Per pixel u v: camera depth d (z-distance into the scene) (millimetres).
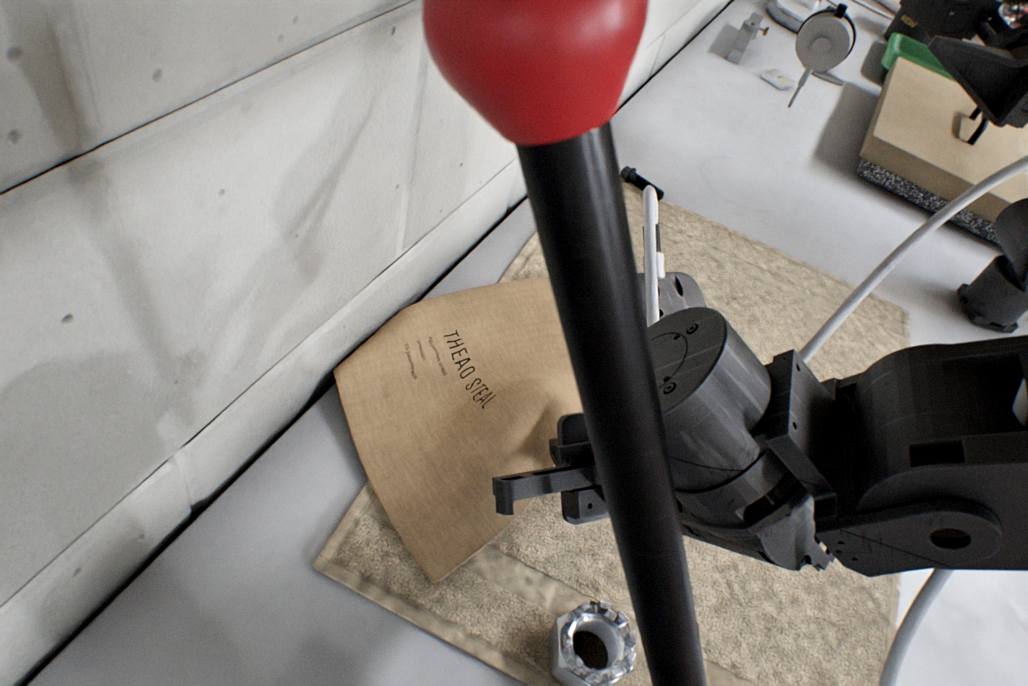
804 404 261
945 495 225
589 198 93
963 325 735
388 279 522
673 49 1017
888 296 739
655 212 355
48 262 243
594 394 112
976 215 850
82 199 243
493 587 435
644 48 869
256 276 365
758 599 467
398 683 389
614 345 106
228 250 333
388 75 380
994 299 717
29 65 201
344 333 502
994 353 240
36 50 201
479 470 456
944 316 738
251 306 375
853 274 752
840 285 727
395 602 416
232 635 387
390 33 362
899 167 854
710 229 742
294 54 333
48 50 204
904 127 884
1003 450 212
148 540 401
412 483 462
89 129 235
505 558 449
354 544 434
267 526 433
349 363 509
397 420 496
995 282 712
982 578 522
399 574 427
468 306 584
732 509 265
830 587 485
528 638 418
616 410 113
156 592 393
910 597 498
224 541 421
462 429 485
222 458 432
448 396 519
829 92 1064
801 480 256
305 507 447
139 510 377
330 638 398
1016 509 219
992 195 818
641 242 700
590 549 466
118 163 248
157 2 230
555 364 557
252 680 374
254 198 331
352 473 470
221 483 446
